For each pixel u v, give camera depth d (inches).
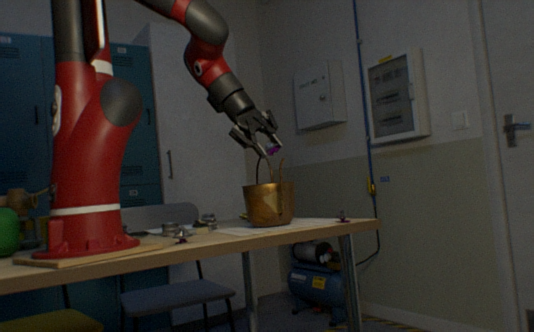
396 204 101.94
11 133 91.48
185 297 67.10
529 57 76.13
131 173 103.08
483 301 85.20
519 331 79.64
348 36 112.70
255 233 42.34
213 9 40.12
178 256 35.14
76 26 36.73
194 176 111.67
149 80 107.54
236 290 114.65
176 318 105.88
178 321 106.06
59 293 93.12
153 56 109.30
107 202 35.79
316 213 126.75
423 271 96.62
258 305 128.96
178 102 111.44
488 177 82.68
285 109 137.41
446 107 90.01
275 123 44.67
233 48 121.32
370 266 109.87
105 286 97.86
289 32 133.88
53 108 36.07
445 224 91.43
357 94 110.83
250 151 143.12
